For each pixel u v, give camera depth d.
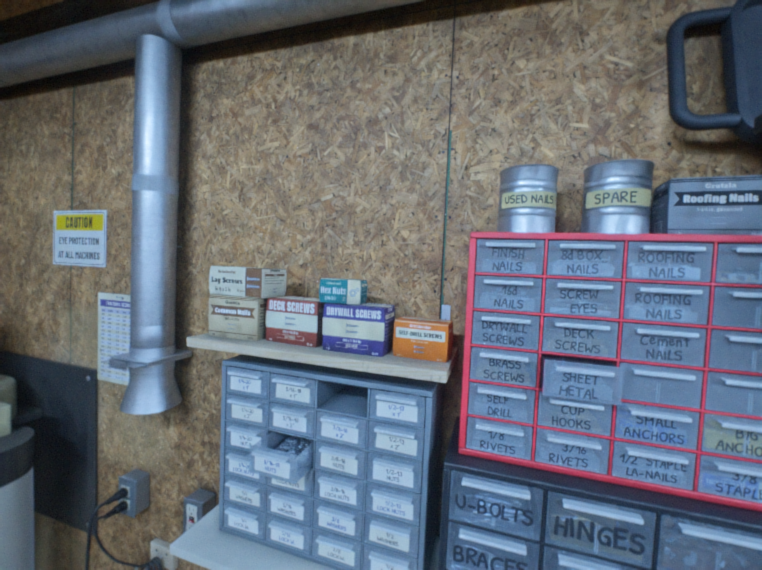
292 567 0.693
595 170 0.576
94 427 1.120
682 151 0.636
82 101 1.121
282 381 0.776
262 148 0.913
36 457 1.217
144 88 0.871
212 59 0.957
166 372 0.933
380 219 0.818
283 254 0.901
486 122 0.740
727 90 0.576
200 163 0.977
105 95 1.088
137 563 1.091
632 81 0.657
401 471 0.645
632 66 0.656
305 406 0.705
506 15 0.723
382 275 0.819
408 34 0.787
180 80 0.936
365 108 0.823
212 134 0.962
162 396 0.917
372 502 0.698
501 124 0.731
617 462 0.550
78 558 1.179
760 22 0.578
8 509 0.919
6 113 1.246
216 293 0.774
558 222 0.702
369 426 0.670
